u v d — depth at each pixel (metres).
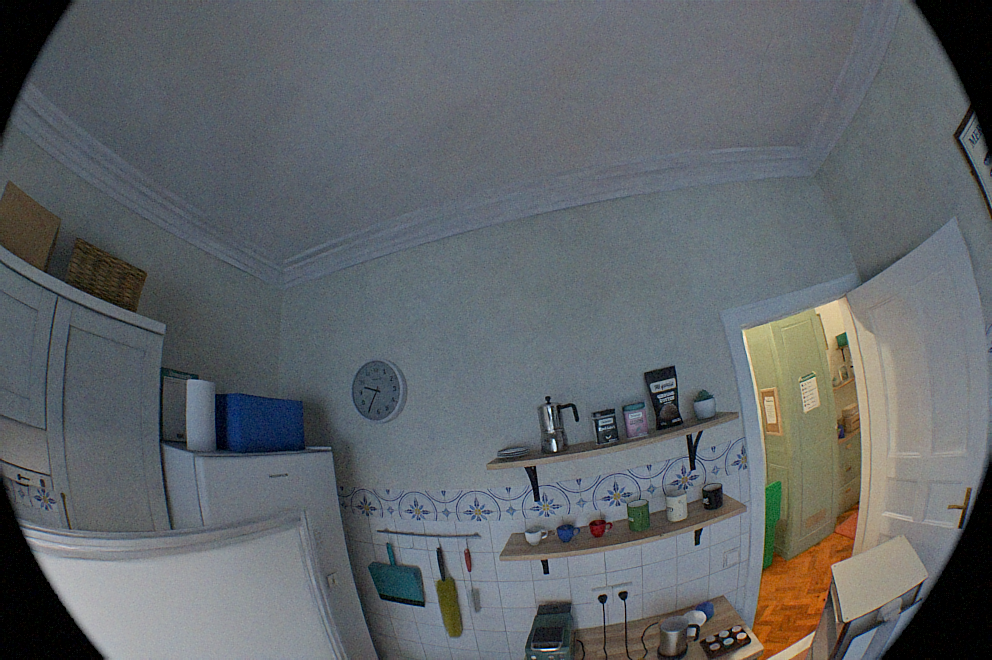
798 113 0.846
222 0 0.338
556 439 1.018
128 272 0.595
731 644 0.427
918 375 0.408
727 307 1.124
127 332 0.562
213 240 1.228
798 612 0.675
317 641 0.492
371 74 0.766
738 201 1.225
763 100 0.843
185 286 1.063
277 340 1.660
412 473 1.262
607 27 0.677
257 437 0.849
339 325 1.576
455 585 1.056
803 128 0.925
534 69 0.835
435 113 0.966
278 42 0.554
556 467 1.135
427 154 1.148
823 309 2.182
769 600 0.997
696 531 0.893
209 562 0.355
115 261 0.535
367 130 0.976
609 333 1.233
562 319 1.298
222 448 0.777
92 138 0.373
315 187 1.181
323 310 1.635
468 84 0.871
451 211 1.478
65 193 0.330
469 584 1.047
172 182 0.836
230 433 0.785
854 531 0.942
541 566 1.013
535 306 1.343
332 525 0.940
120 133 0.474
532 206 1.452
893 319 0.595
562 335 1.280
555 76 0.864
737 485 0.903
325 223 1.429
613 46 0.742
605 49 0.756
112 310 0.500
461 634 0.961
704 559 0.840
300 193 1.189
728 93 0.856
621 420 1.126
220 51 0.484
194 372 1.047
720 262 1.181
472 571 1.065
